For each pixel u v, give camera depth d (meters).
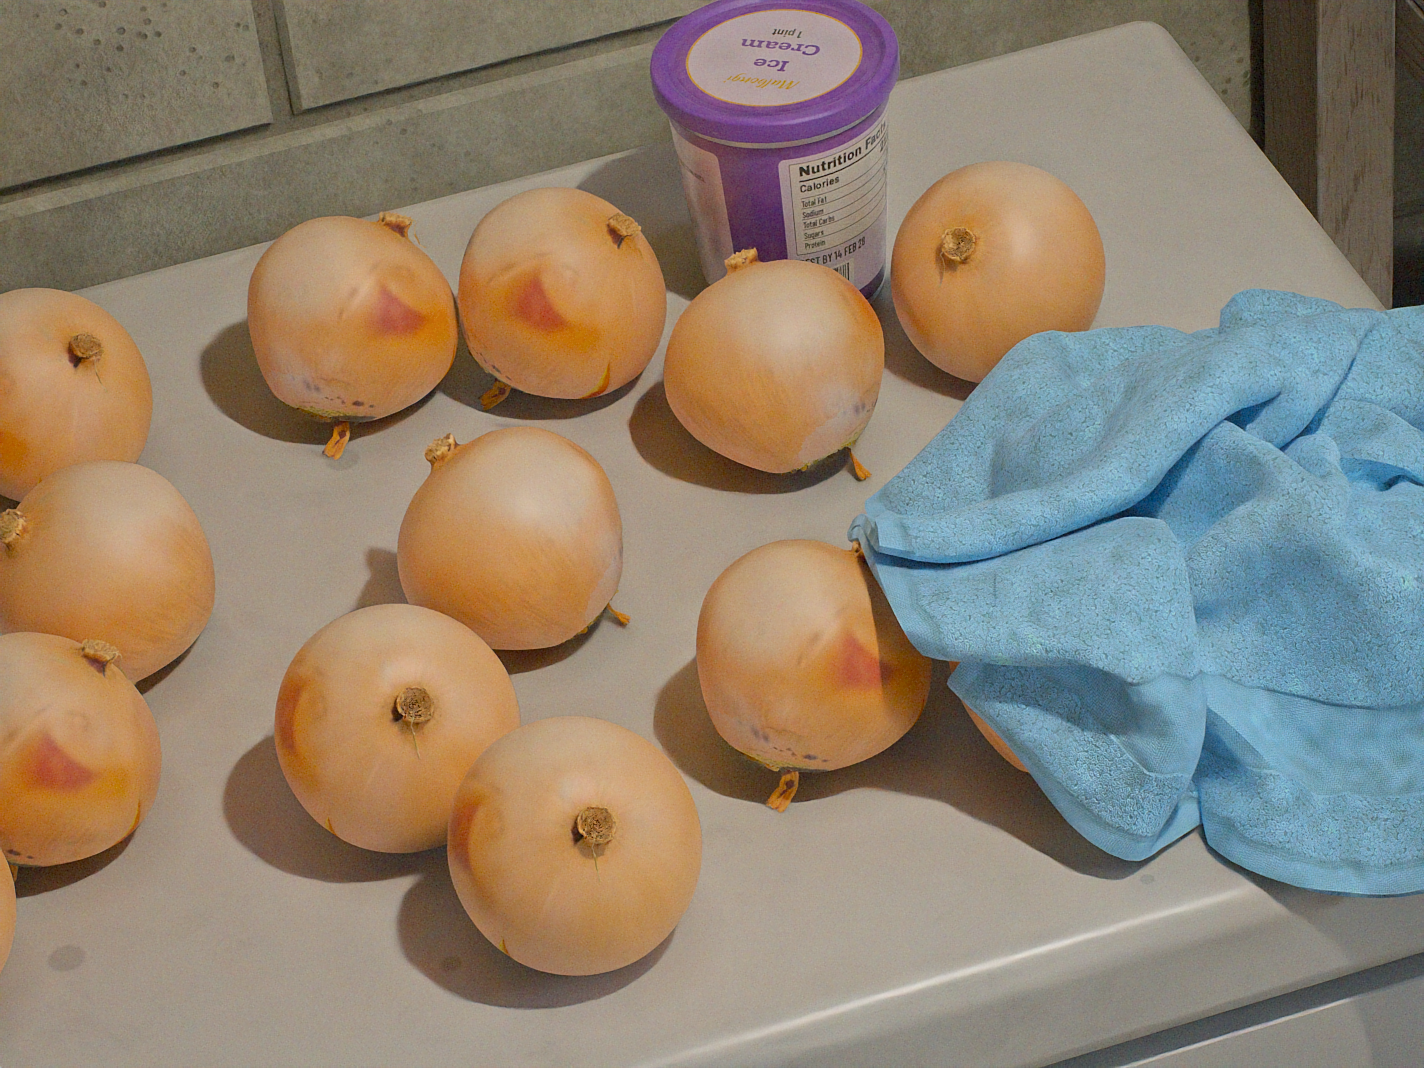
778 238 1.634
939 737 1.477
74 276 1.855
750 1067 1.376
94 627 1.489
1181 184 1.725
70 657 1.440
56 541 1.492
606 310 1.601
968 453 1.546
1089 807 1.399
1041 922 1.402
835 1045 1.382
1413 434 1.441
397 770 1.411
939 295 1.594
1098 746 1.397
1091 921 1.401
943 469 1.547
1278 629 1.414
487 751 1.386
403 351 1.605
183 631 1.512
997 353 1.597
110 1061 1.392
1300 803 1.406
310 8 1.814
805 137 1.596
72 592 1.487
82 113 1.808
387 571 1.577
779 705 1.422
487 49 1.853
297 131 1.854
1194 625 1.395
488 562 1.481
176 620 1.505
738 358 1.550
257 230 1.870
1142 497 1.427
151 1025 1.403
